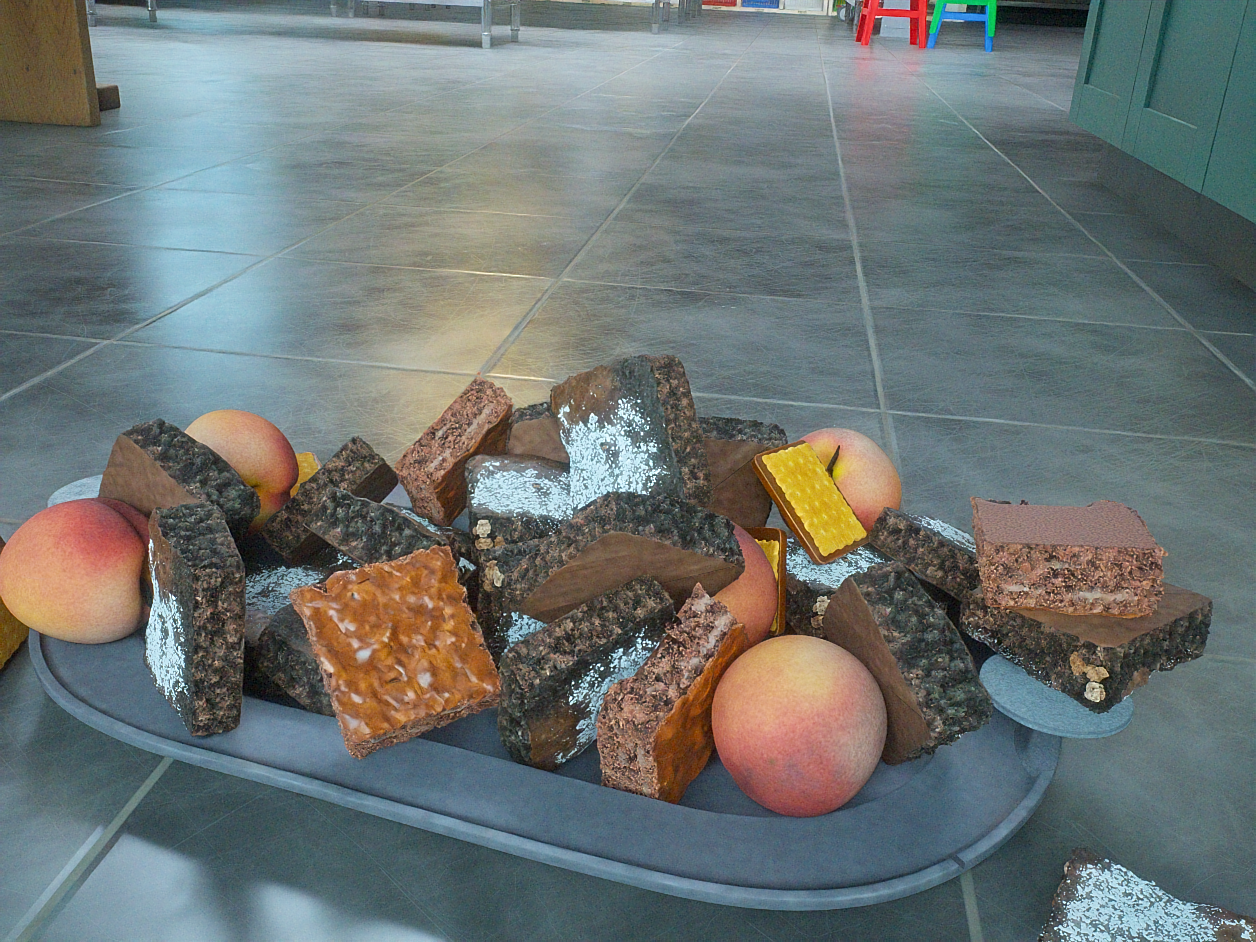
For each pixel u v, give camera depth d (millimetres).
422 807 449
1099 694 471
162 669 495
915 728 438
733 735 438
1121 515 521
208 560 469
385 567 483
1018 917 444
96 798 484
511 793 458
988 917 443
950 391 1012
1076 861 430
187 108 2562
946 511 782
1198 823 499
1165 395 1027
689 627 463
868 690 446
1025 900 453
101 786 491
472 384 651
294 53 4074
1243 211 1285
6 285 1193
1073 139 2735
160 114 2452
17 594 510
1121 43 1869
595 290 1275
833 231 1626
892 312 1244
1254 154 1271
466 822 437
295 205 1632
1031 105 3469
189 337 1060
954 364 1084
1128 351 1147
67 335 1050
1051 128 2928
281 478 627
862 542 602
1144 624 481
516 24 5138
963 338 1164
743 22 8327
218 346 1040
